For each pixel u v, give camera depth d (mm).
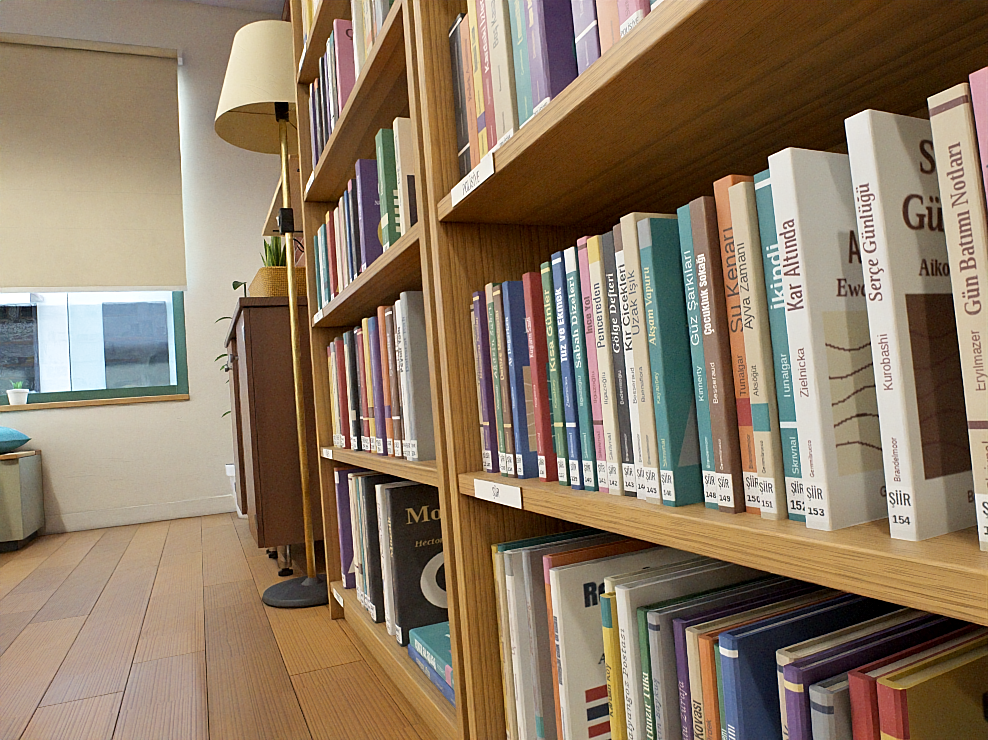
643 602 510
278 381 2051
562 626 607
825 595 500
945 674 323
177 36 3656
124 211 3446
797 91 486
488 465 737
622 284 486
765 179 369
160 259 3497
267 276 2135
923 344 308
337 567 1588
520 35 618
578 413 549
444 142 780
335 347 1448
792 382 360
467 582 748
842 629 405
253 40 1767
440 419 796
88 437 3336
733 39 405
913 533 297
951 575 257
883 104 521
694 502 443
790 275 346
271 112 2030
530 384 665
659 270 446
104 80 3458
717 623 461
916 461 300
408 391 979
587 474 541
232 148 3730
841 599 449
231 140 1947
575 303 544
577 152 581
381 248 1179
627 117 513
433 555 1145
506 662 706
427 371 980
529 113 610
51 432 3272
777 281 366
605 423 516
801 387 343
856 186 314
